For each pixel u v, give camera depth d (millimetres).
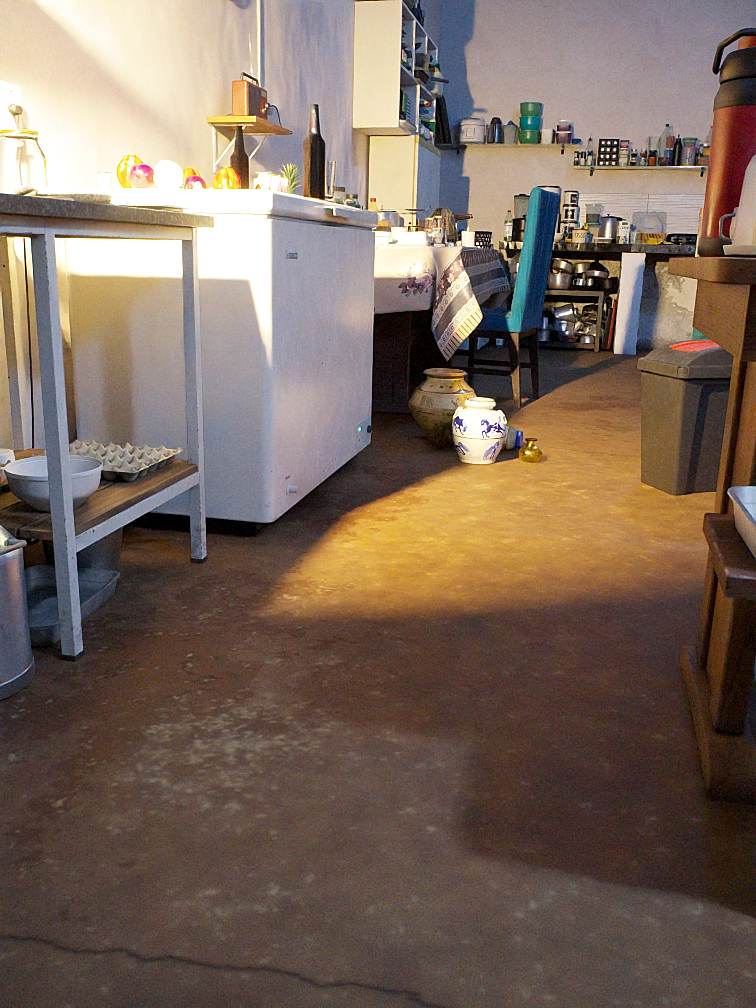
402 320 4367
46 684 1641
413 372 5614
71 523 1679
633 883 1154
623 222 7476
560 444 3862
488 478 3241
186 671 1706
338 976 994
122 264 2336
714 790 1335
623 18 7457
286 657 1775
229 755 1426
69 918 1069
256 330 2298
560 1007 959
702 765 1408
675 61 7451
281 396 2418
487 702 1616
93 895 1109
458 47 7809
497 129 7728
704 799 1339
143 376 2404
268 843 1216
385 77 5247
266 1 3878
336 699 1614
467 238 4983
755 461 1292
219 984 979
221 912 1086
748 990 986
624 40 7498
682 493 3072
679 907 1113
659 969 1014
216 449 2409
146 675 1686
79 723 1510
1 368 2335
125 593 2082
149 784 1343
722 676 1387
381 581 2199
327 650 1811
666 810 1310
